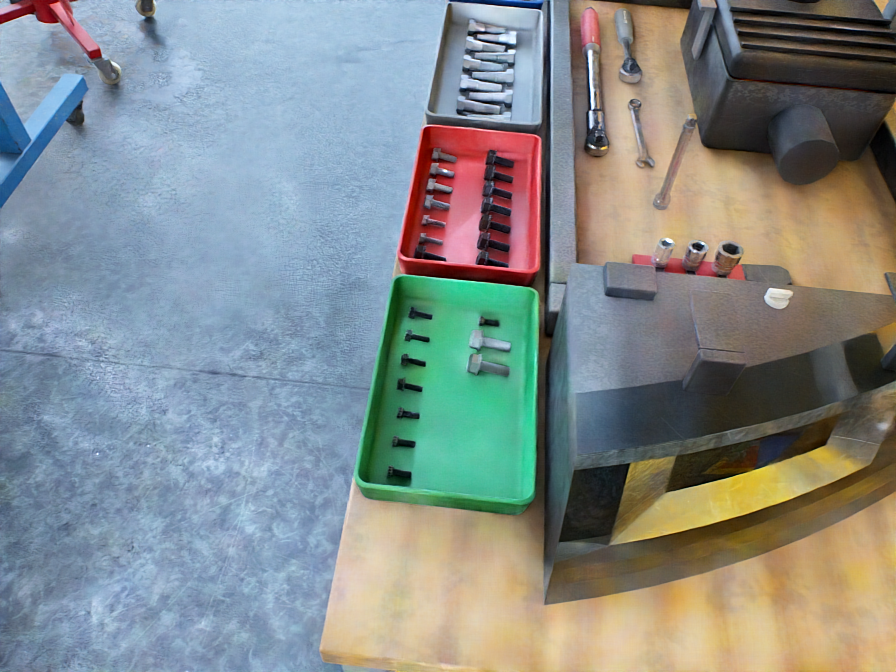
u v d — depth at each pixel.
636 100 0.984
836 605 0.567
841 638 0.551
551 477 0.585
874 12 0.912
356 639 0.535
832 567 0.586
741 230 0.841
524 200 0.852
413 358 0.689
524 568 0.574
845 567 0.587
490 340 0.699
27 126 1.954
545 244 0.802
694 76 1.001
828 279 0.796
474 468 0.624
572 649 0.537
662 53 1.086
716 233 0.836
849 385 0.526
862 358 0.542
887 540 0.603
